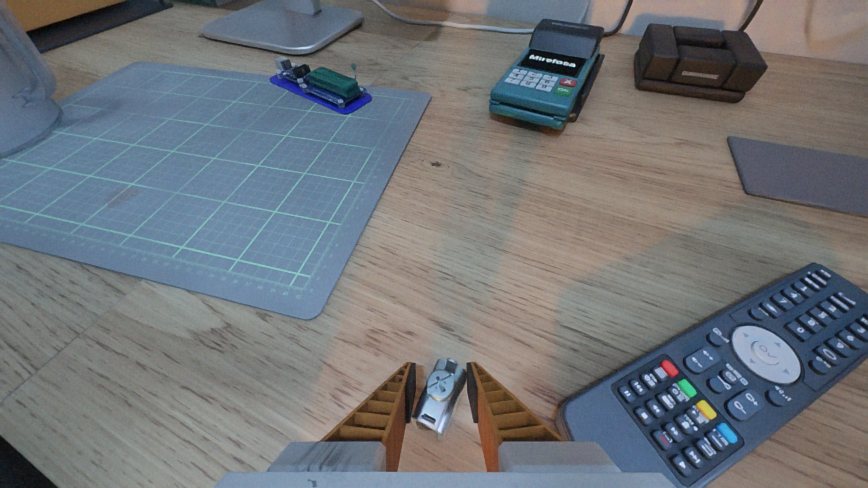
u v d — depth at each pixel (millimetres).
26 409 173
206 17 569
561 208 258
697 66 336
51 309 211
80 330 201
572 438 143
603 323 197
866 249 227
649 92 370
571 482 59
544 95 302
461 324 198
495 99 317
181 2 628
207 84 402
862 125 320
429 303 208
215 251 235
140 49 484
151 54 471
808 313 176
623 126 329
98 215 261
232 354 190
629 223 247
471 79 400
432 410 140
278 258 230
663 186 271
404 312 204
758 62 322
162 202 269
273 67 434
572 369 180
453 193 272
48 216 262
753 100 355
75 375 184
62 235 248
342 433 94
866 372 176
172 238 244
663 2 446
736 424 145
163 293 217
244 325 201
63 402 175
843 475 148
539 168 290
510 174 285
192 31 527
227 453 159
